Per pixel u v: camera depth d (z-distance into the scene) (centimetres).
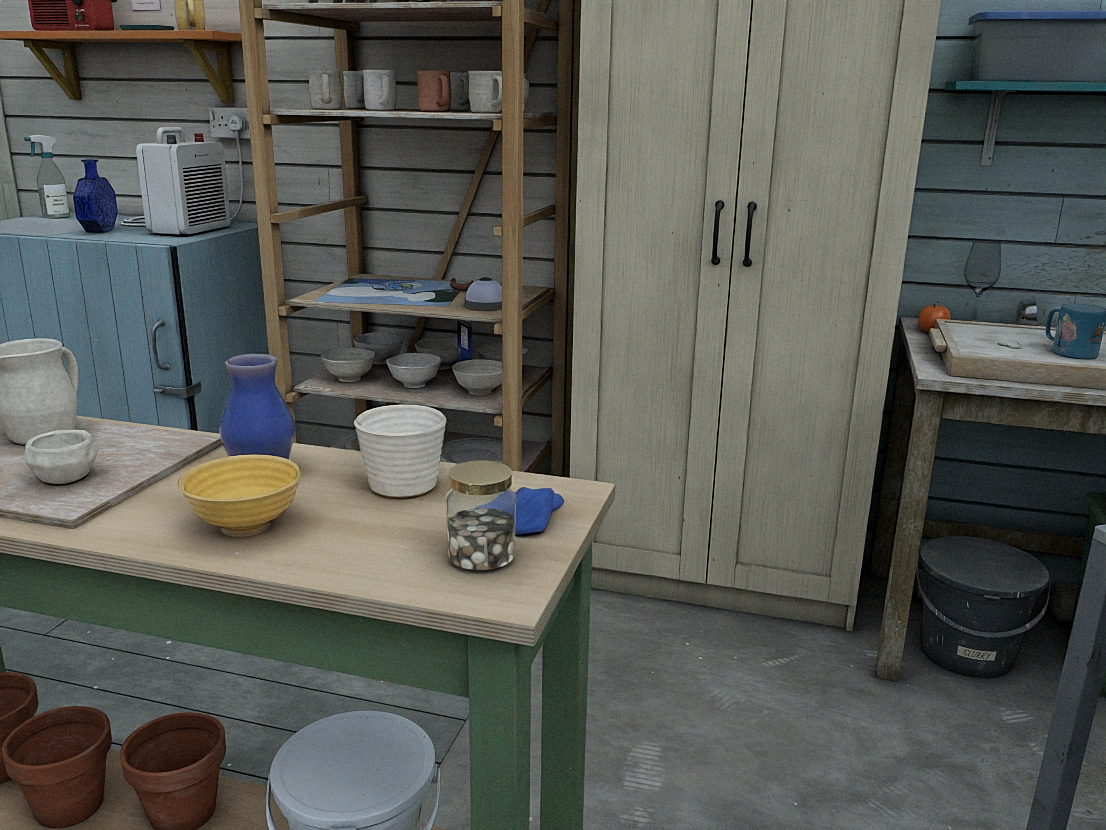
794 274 215.6
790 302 217.8
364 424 123.7
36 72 300.6
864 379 217.8
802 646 234.0
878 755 195.7
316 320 300.6
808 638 237.5
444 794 182.9
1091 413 190.9
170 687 214.2
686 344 227.9
